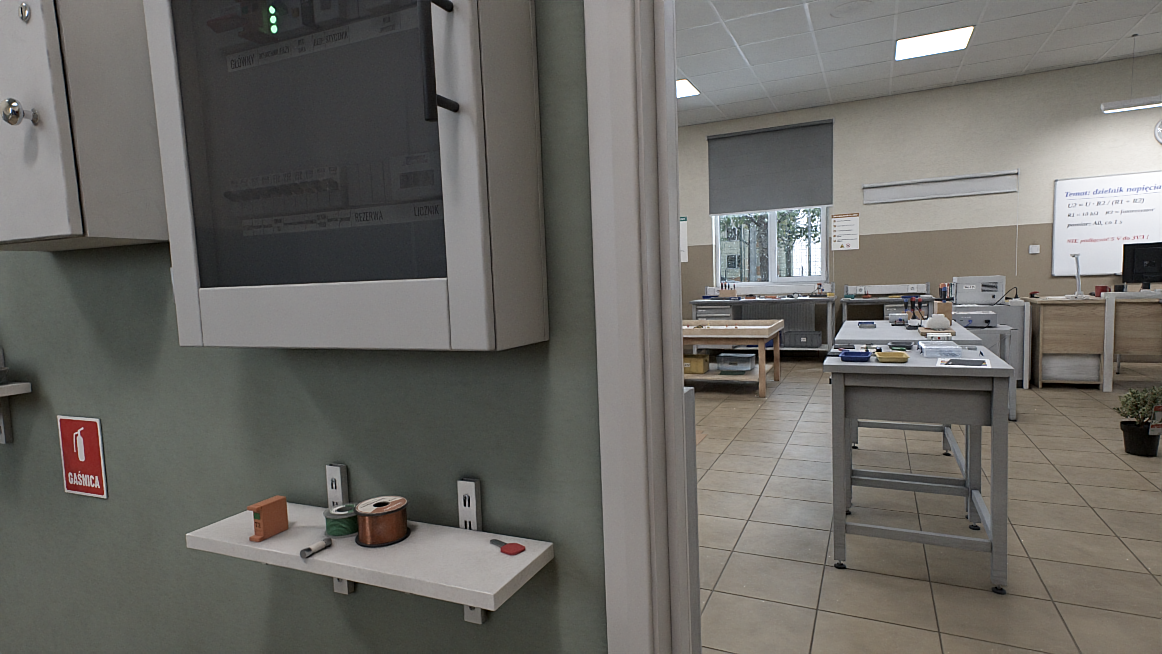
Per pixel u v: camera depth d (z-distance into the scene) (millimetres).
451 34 596
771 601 2077
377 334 668
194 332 791
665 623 727
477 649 813
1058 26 5399
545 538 755
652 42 685
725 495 3068
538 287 702
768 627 1924
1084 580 2161
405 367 821
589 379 711
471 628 814
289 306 718
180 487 1037
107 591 1148
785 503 2936
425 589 657
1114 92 6446
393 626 870
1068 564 2275
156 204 954
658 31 687
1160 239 6392
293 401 912
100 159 888
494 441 773
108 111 898
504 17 639
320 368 884
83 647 1195
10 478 1248
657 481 702
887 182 7289
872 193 7393
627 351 675
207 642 1043
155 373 1037
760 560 2367
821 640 1850
